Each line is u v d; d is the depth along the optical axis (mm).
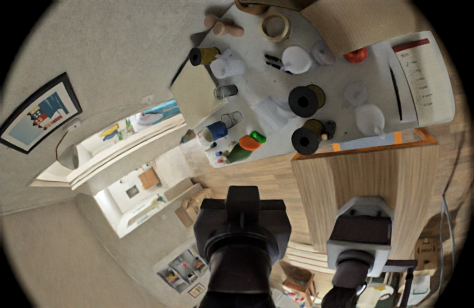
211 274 91
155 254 2528
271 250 119
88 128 623
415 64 102
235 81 549
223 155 734
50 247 540
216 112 718
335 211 481
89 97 420
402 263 169
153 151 2330
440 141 295
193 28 431
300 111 349
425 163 170
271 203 166
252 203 131
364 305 653
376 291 612
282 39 331
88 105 459
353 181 385
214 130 672
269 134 576
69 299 352
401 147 231
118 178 2203
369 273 240
